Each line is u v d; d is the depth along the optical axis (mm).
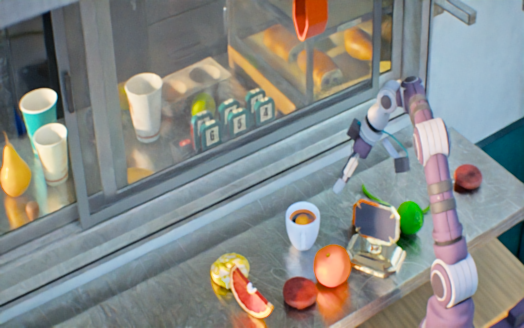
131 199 1582
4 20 274
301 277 1510
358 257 1550
